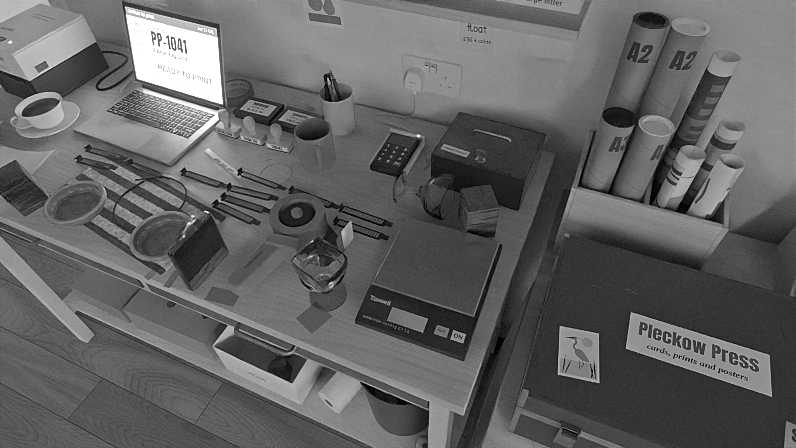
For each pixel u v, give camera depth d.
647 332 0.800
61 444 1.654
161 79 1.349
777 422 0.703
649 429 0.702
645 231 0.962
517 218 1.047
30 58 1.278
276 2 1.233
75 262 2.156
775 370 0.752
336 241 0.951
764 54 0.878
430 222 0.995
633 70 0.877
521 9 0.770
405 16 1.114
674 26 0.818
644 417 0.713
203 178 1.158
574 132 1.143
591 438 0.752
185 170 1.171
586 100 1.076
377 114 1.293
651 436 0.697
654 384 0.744
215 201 1.092
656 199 0.948
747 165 1.030
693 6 0.872
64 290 2.061
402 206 1.080
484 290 0.897
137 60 1.356
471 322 0.856
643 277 0.869
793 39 0.845
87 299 1.739
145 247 1.010
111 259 1.009
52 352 1.876
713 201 0.885
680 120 1.022
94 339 1.907
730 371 0.753
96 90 1.412
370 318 0.880
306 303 0.926
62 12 1.373
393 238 1.022
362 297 0.931
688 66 0.842
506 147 1.063
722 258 1.086
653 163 0.887
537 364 0.770
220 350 1.475
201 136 1.246
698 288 0.851
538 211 1.359
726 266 1.071
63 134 1.284
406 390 0.834
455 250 0.946
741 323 0.805
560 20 0.744
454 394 0.805
